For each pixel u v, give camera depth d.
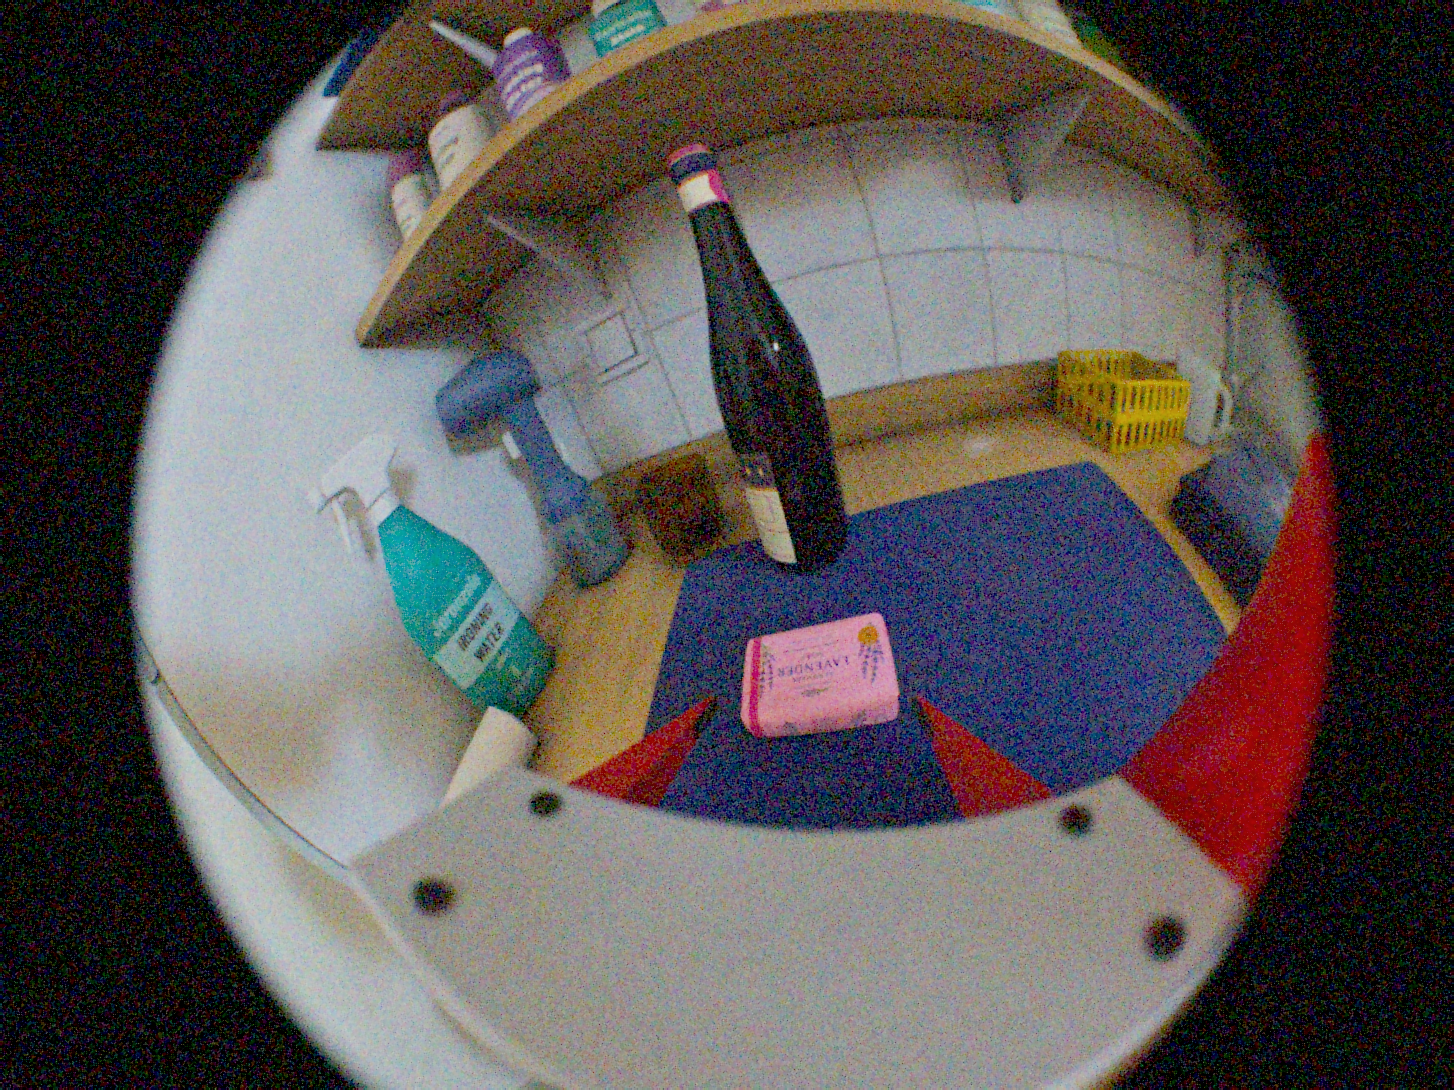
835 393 0.416
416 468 0.266
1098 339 0.272
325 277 0.108
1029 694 0.151
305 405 0.127
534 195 0.183
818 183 0.261
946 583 0.233
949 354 0.359
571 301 0.361
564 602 0.411
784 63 0.103
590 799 0.053
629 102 0.117
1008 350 0.334
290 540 0.122
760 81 0.125
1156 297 0.173
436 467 0.293
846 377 0.401
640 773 0.099
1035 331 0.306
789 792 0.174
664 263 0.334
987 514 0.262
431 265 0.172
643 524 0.481
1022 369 0.333
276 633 0.100
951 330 0.340
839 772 0.172
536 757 0.248
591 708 0.272
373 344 0.195
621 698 0.270
